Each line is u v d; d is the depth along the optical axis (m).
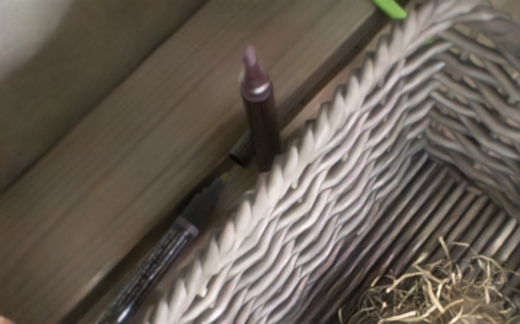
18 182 0.432
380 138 0.361
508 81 0.342
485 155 0.392
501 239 0.413
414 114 0.383
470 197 0.420
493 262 0.372
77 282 0.417
